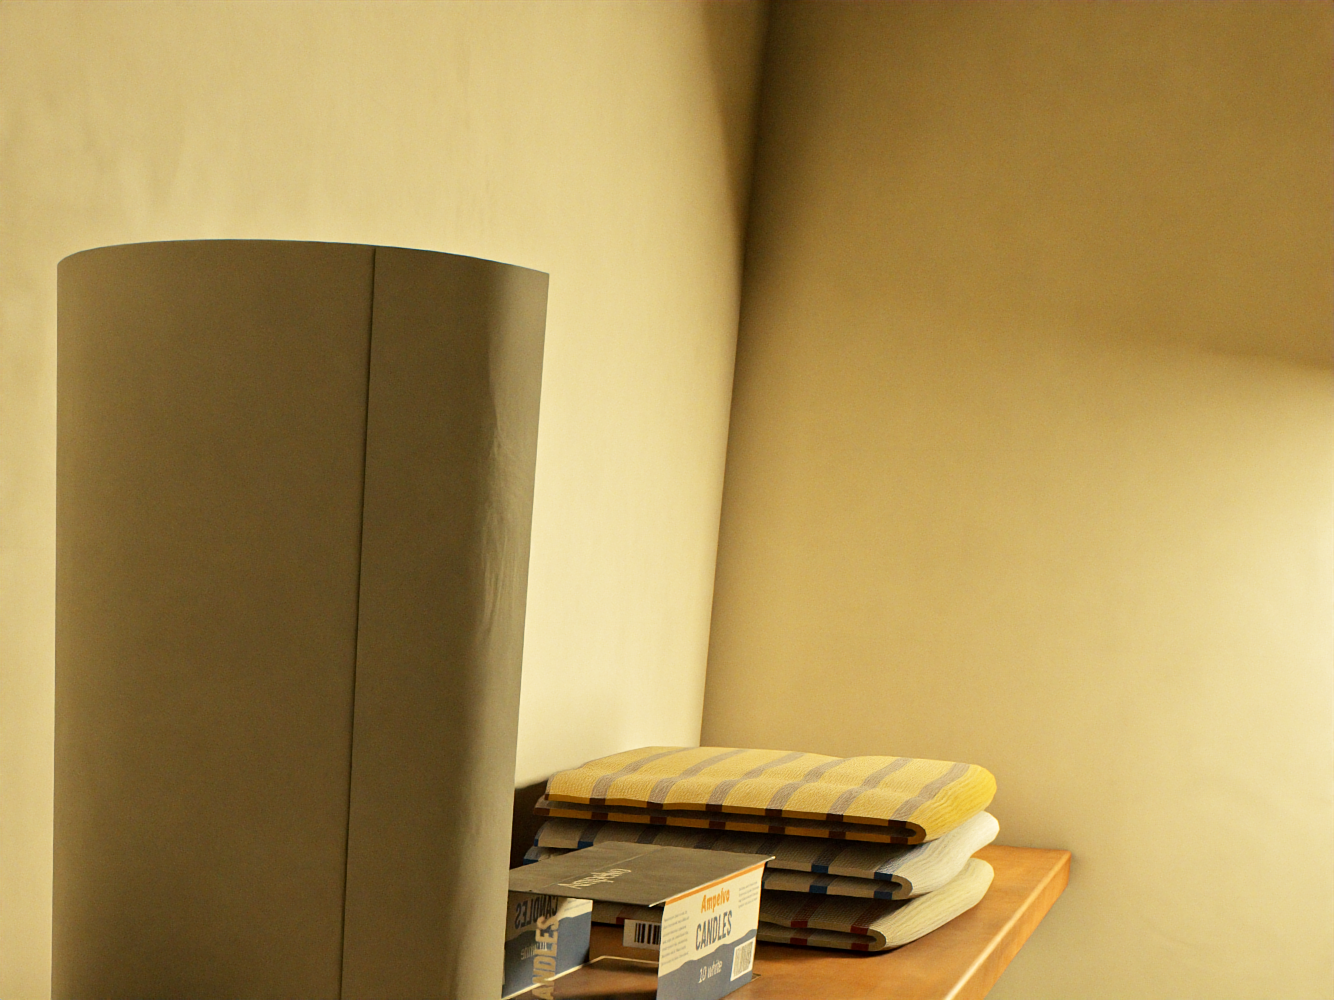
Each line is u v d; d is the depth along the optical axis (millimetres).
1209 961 1264
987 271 1250
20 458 586
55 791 477
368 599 429
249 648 429
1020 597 1272
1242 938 1255
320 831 437
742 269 1303
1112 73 1208
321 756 434
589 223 1020
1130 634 1251
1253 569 1219
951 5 1236
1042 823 1289
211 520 426
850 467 1300
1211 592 1230
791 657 1334
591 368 1053
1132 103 1206
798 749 1342
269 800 436
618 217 1061
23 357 582
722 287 1266
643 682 1222
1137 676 1253
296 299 414
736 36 1216
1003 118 1234
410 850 445
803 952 889
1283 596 1215
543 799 964
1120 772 1266
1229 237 1197
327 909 441
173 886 444
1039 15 1218
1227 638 1230
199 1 649
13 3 560
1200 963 1266
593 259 1033
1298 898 1239
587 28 980
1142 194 1211
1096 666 1261
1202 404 1216
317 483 422
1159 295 1216
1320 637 1211
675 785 942
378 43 772
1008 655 1280
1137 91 1204
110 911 455
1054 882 1189
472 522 437
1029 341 1247
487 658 448
